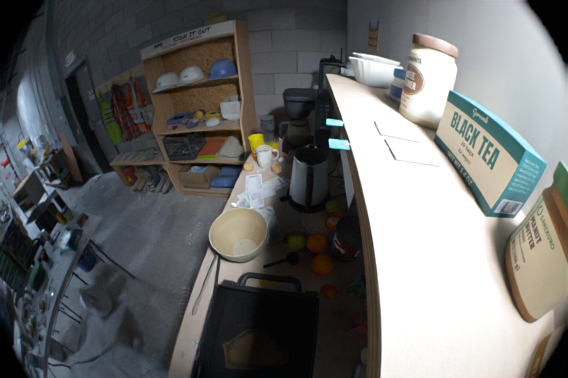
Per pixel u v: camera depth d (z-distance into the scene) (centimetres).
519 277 5.1
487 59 11.6
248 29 120.7
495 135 9.1
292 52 133.3
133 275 139.6
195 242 172.8
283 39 125.6
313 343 37.6
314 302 45.3
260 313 43.6
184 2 96.9
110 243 166.7
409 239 10.4
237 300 46.1
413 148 17.5
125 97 165.9
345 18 104.5
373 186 14.0
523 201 8.3
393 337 6.5
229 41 128.4
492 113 11.2
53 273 59.5
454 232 10.3
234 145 187.9
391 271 9.1
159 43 105.0
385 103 29.9
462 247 9.3
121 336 97.0
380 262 9.6
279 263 60.0
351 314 47.8
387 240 10.5
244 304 45.3
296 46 129.0
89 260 136.0
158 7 95.4
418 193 13.2
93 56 117.7
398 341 6.3
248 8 106.4
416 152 17.0
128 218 194.9
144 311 119.1
